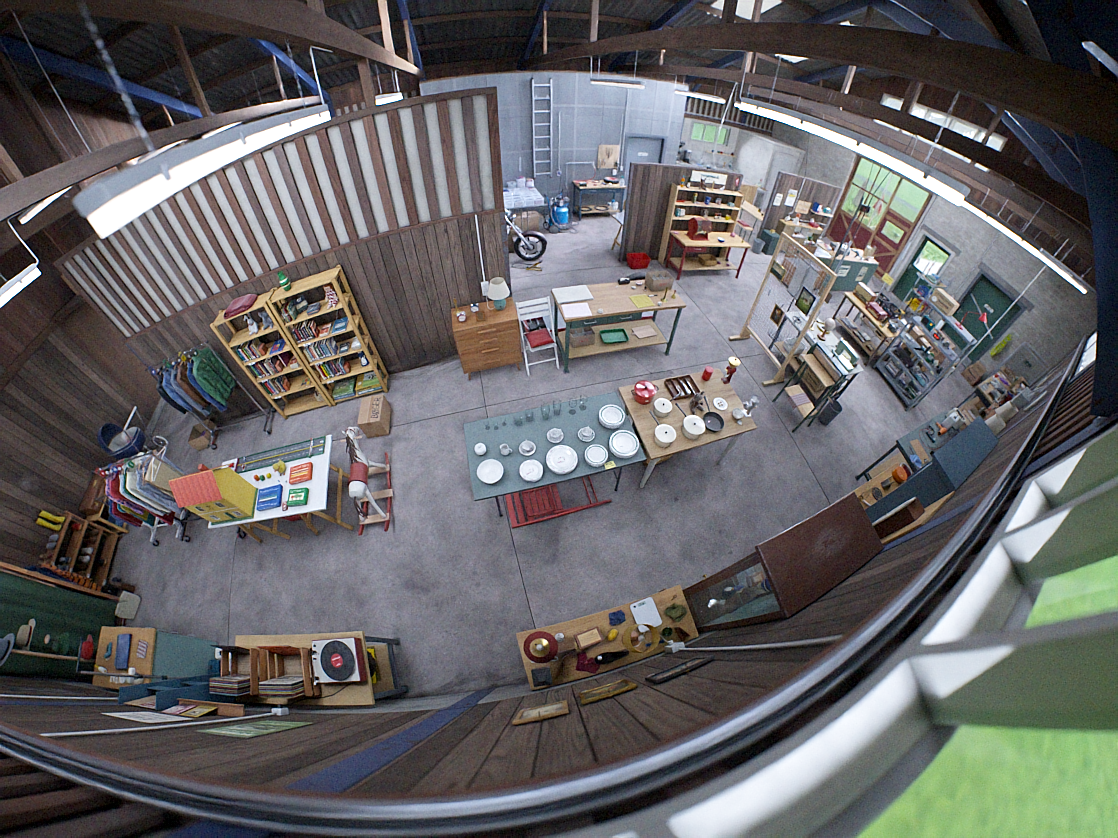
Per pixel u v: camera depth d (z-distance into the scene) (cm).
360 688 173.2
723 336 503.0
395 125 211.5
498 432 304.8
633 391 330.5
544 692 168.3
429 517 331.3
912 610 46.4
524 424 310.2
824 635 74.1
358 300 340.1
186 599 235.0
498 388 430.8
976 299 454.6
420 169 255.0
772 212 646.0
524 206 622.4
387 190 257.8
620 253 606.1
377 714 147.8
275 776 44.5
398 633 260.0
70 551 173.5
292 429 387.8
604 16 423.8
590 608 284.3
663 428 294.8
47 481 164.1
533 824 31.1
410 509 335.0
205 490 197.8
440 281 359.2
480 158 264.3
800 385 449.0
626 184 744.8
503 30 461.8
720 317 532.1
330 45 96.5
